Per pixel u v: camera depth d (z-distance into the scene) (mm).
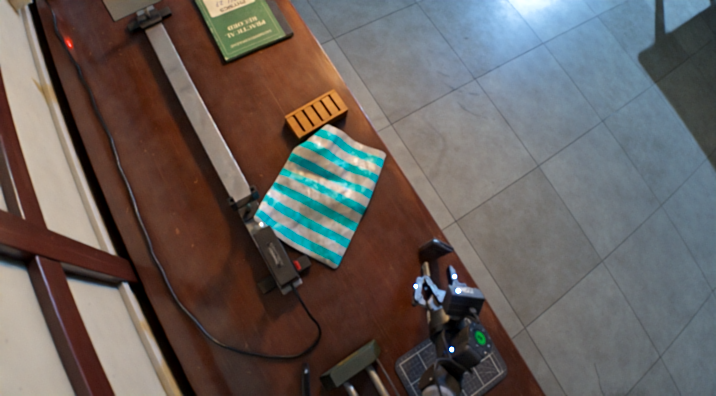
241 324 853
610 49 2369
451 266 861
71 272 615
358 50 2123
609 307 1864
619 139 2167
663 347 1835
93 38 1015
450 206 1921
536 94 2180
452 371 672
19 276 474
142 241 879
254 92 1020
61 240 596
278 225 902
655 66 2388
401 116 2035
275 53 1061
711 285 1972
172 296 853
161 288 855
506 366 888
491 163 2016
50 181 713
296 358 846
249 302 869
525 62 2238
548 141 2098
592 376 1755
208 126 948
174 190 921
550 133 2115
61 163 811
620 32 2432
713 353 1856
